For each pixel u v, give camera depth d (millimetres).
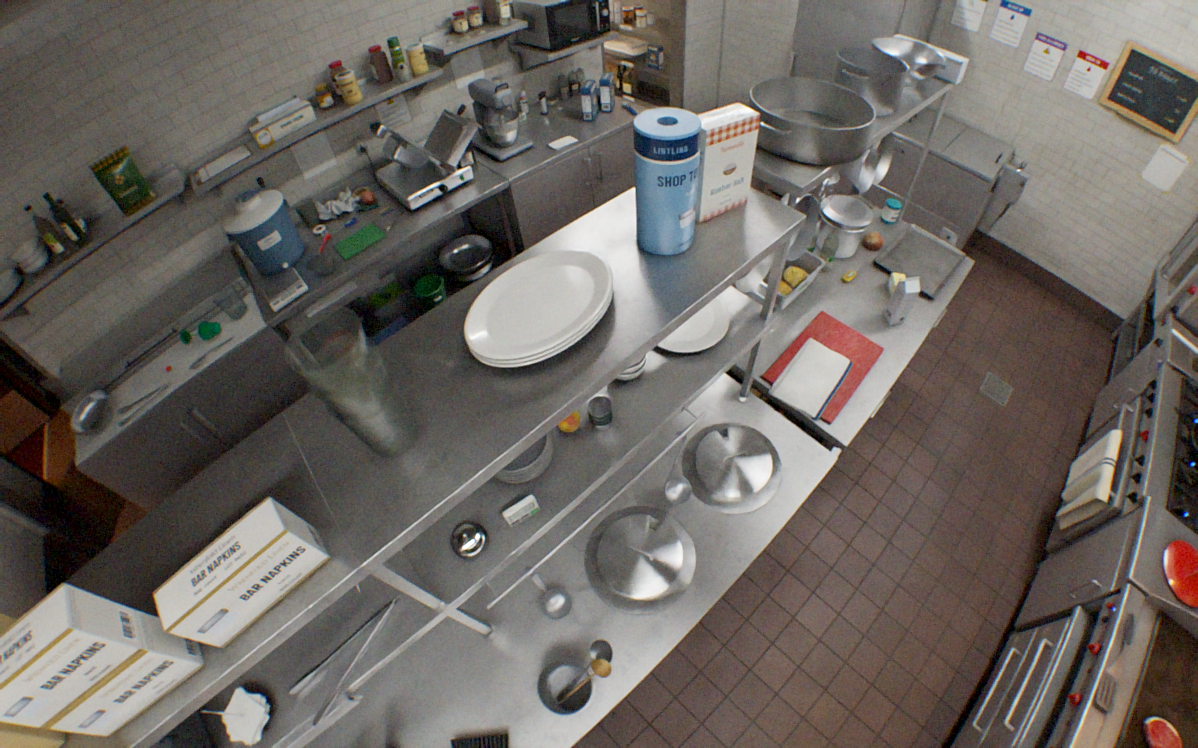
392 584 786
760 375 1790
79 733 463
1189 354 1729
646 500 1524
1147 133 2149
